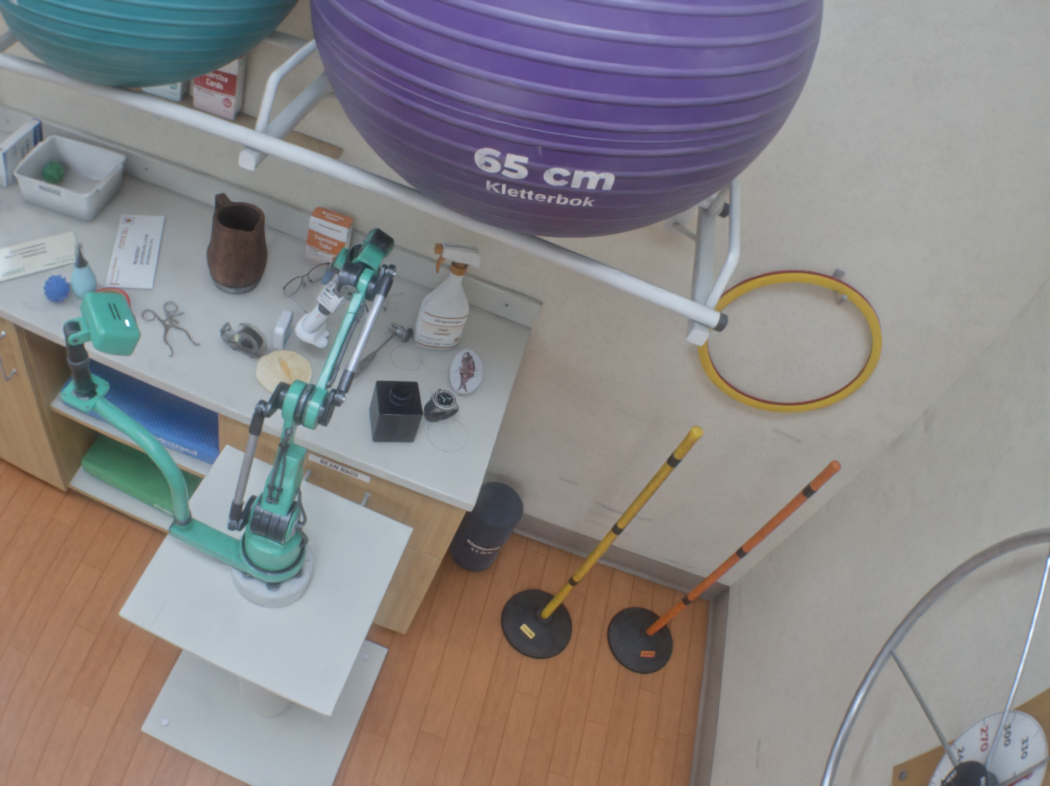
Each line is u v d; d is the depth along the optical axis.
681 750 2.110
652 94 0.686
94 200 1.532
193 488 1.982
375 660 2.012
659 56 0.660
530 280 1.698
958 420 1.545
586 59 0.657
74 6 0.755
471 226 1.011
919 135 1.236
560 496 2.258
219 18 0.870
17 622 1.728
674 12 0.637
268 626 1.221
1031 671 1.031
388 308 1.677
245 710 1.810
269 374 1.457
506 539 2.177
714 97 0.708
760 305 1.602
